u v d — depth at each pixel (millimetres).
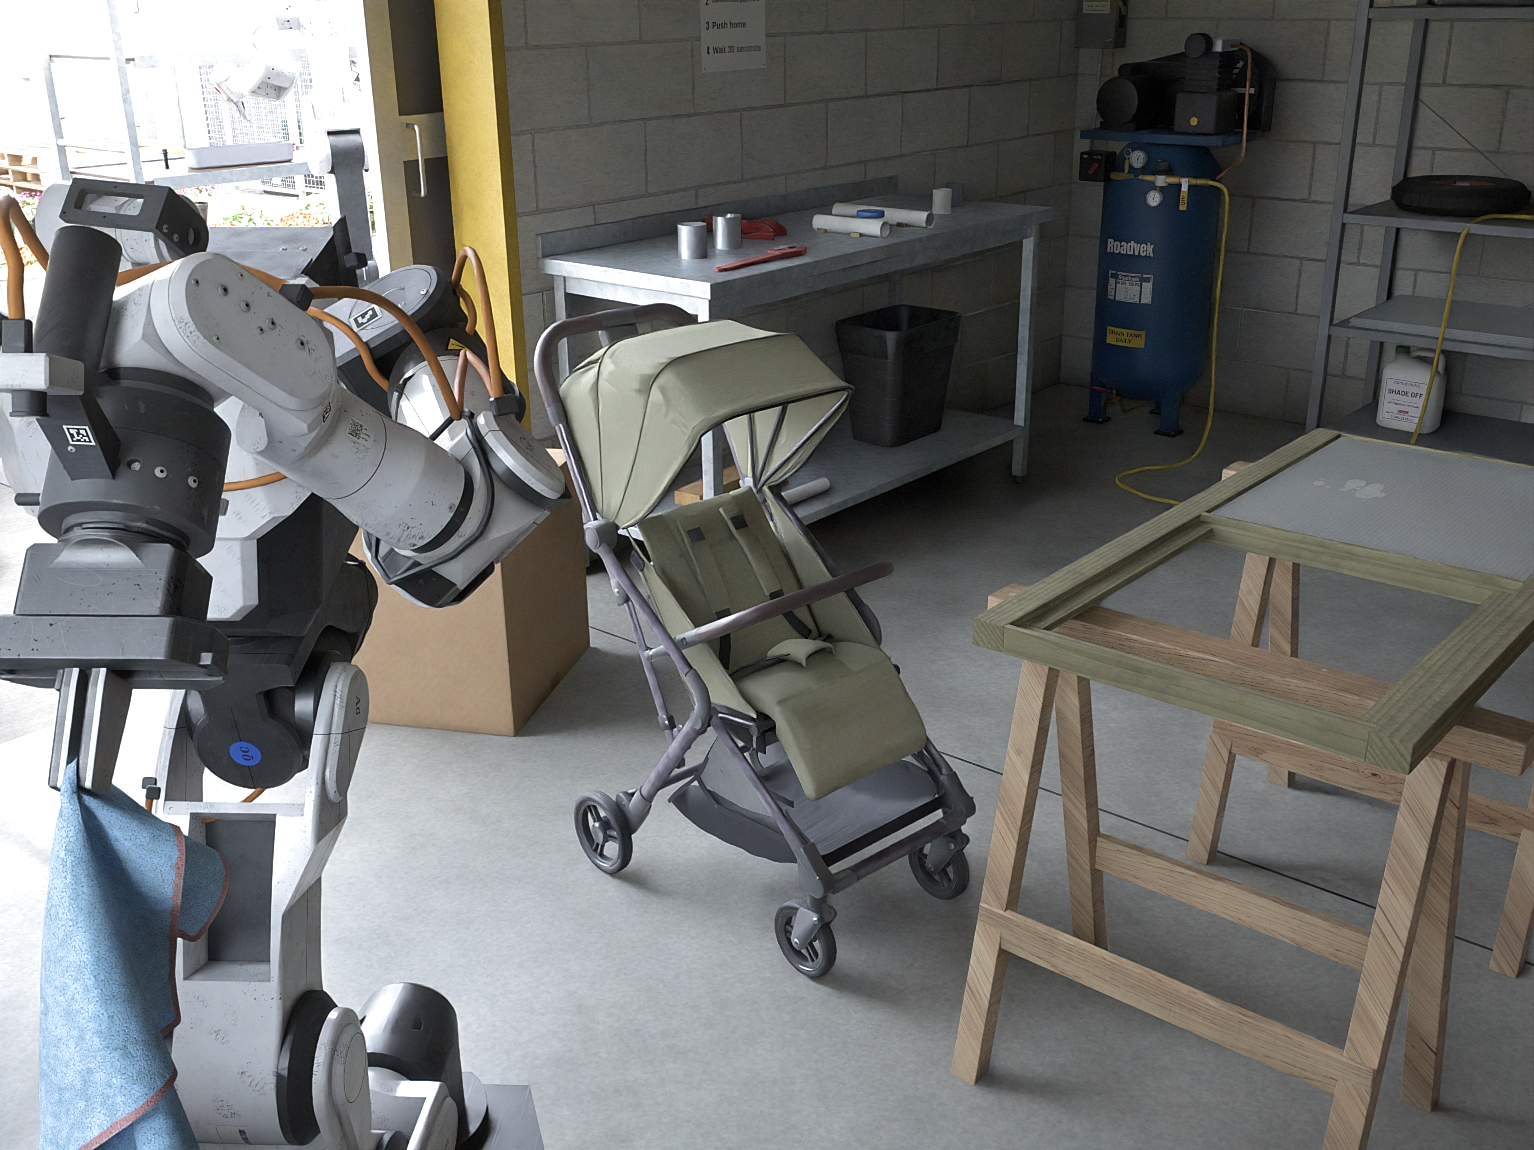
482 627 3333
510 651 3356
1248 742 2830
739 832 2674
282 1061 1423
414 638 3383
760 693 2552
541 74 3903
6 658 767
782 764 2979
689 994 2546
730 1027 2465
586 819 2921
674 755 2647
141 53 5417
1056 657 2016
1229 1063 2372
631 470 2598
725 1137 2231
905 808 2763
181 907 829
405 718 3465
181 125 14645
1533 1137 2217
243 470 1237
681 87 4292
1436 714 1800
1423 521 2443
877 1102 2297
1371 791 2699
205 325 815
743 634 2718
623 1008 2513
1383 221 4787
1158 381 5506
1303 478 2658
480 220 3971
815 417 2733
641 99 4186
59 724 767
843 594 2785
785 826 2504
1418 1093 2262
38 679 801
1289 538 2391
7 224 738
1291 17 5324
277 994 1427
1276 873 2880
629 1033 2454
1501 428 5133
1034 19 5579
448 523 987
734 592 2734
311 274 1358
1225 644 2092
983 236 4587
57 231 818
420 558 1011
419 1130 1771
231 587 1319
